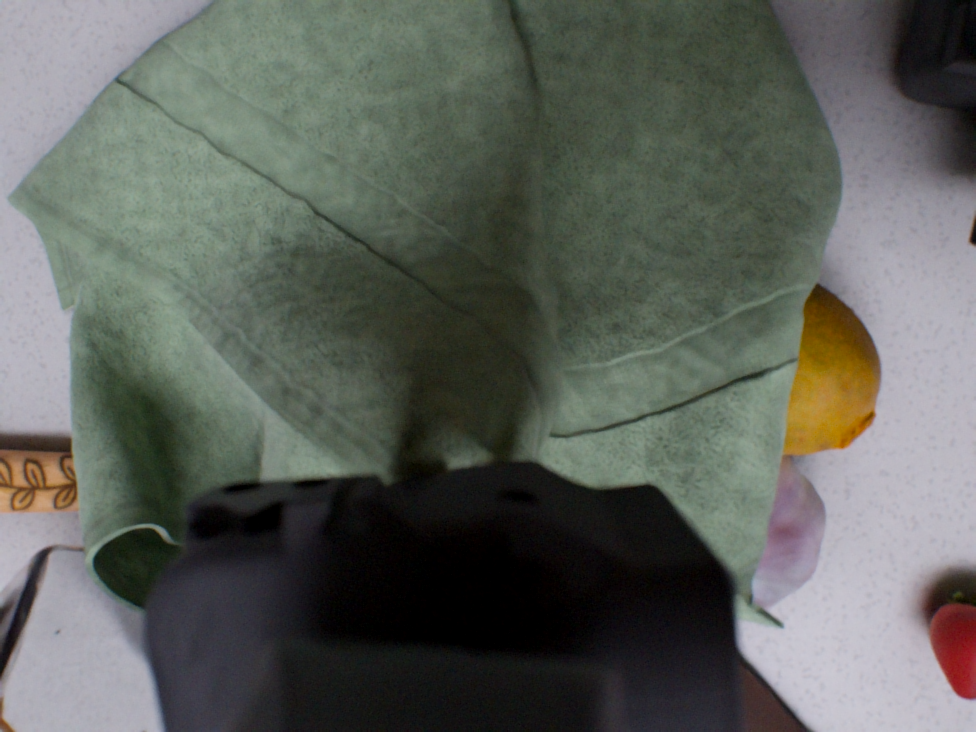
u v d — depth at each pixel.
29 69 0.256
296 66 0.224
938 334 0.226
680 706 0.080
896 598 0.236
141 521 0.208
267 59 0.223
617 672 0.079
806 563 0.205
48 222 0.233
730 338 0.188
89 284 0.237
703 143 0.213
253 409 0.239
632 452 0.196
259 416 0.235
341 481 0.098
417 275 0.205
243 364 0.197
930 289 0.225
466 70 0.216
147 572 0.230
